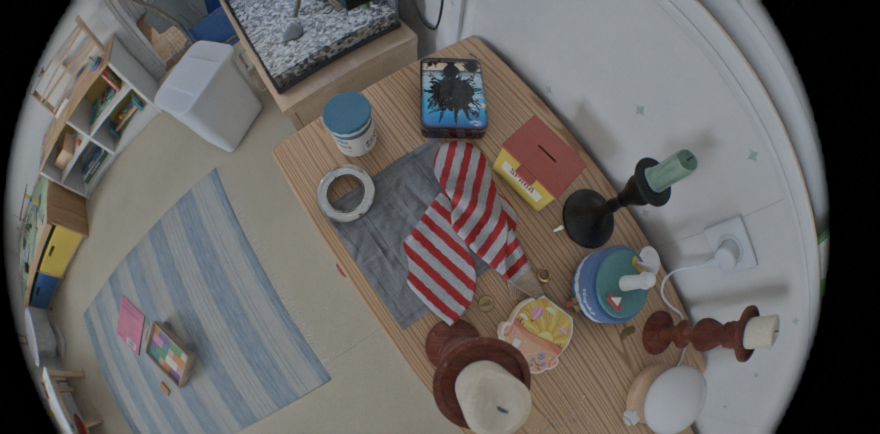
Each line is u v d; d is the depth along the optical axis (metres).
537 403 0.417
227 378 1.139
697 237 0.362
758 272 0.245
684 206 0.364
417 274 0.454
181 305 1.205
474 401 0.164
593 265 0.400
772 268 0.212
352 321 1.200
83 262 1.250
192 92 0.938
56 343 1.011
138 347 1.143
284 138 1.365
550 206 0.479
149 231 1.281
